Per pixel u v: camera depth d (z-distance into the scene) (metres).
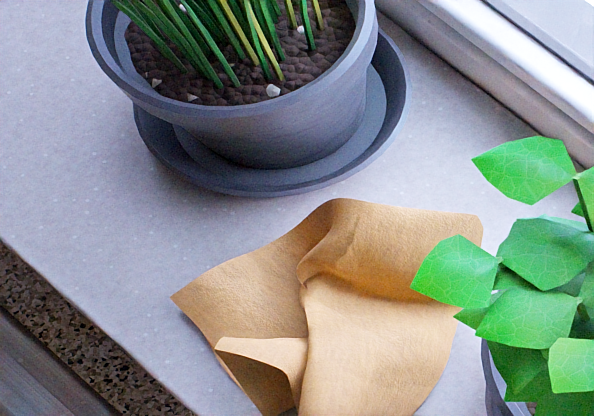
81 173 0.662
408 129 0.667
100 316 0.635
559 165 0.389
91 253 0.647
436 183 0.656
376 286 0.609
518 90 0.643
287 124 0.577
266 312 0.618
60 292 0.641
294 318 0.620
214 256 0.645
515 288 0.411
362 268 0.598
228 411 0.617
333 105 0.598
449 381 0.620
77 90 0.679
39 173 0.663
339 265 0.599
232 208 0.654
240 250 0.646
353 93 0.610
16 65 0.684
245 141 0.604
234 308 0.617
